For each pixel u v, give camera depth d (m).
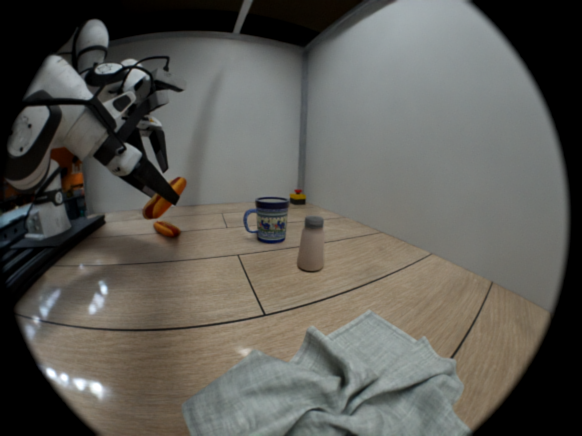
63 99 0.083
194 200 0.950
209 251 0.444
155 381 0.120
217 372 0.153
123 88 0.264
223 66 0.797
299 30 1.242
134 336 0.169
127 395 0.090
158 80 0.244
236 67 0.825
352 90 0.669
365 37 0.512
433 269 0.363
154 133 0.338
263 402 0.117
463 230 0.354
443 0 0.158
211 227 0.619
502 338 0.119
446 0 0.150
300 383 0.124
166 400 0.104
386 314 0.245
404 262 0.408
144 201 0.837
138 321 0.196
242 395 0.118
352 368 0.130
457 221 0.371
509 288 0.212
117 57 0.518
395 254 0.454
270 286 0.325
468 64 0.225
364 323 0.231
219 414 0.102
